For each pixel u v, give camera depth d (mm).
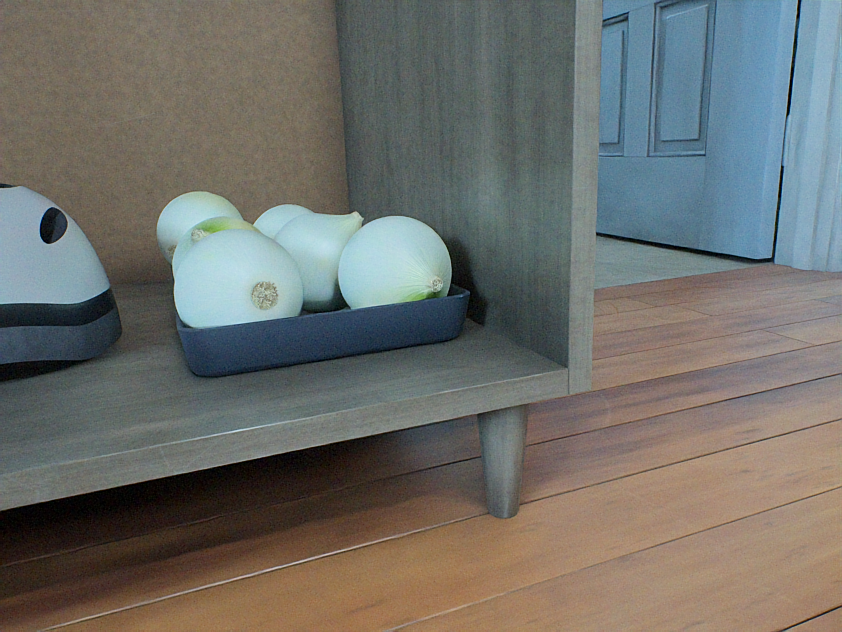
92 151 694
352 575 393
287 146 768
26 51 652
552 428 584
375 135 678
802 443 536
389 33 601
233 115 738
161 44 695
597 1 344
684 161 1436
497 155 440
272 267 404
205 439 319
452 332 452
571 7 344
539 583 380
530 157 401
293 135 767
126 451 306
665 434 563
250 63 732
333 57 764
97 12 667
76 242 463
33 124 668
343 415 343
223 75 724
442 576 388
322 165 788
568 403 639
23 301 395
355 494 486
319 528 443
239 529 446
